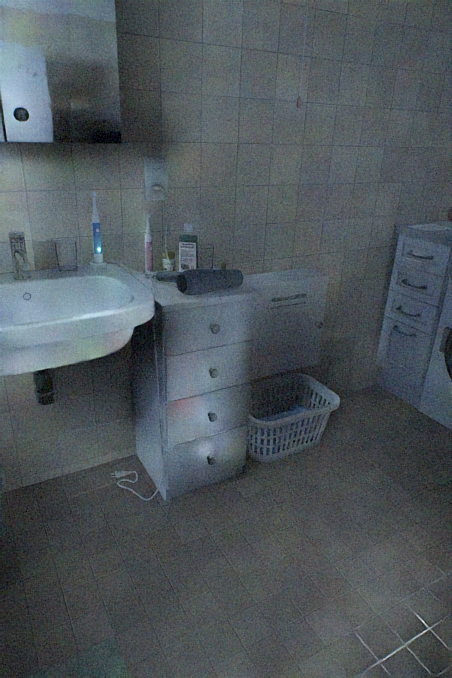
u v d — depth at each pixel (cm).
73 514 172.4
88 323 119.8
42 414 177.2
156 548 159.6
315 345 213.8
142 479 190.7
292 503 181.2
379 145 207.4
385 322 248.8
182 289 150.4
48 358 121.0
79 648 128.3
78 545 159.7
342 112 191.9
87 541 161.4
